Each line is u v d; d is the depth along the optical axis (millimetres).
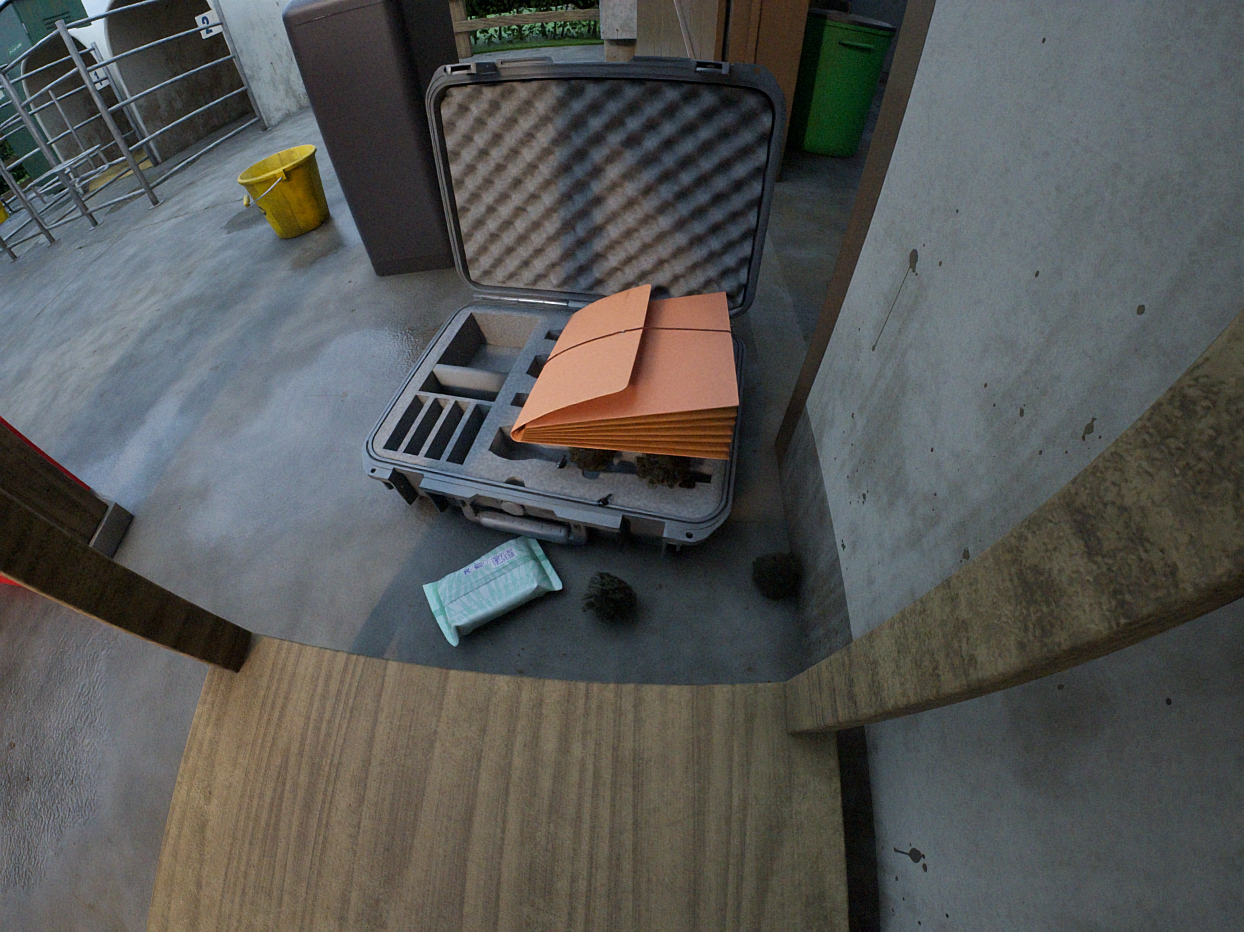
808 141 1494
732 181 577
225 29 1717
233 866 215
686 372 519
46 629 456
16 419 752
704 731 303
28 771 323
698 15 1043
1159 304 116
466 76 510
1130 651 123
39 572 152
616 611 539
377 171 796
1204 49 73
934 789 231
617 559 596
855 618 387
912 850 236
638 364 555
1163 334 116
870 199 358
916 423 305
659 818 267
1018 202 186
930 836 222
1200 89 80
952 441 261
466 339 766
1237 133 72
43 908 223
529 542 598
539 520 628
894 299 332
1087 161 138
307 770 268
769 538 614
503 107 547
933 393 283
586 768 287
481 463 576
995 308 215
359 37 583
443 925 216
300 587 553
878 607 346
